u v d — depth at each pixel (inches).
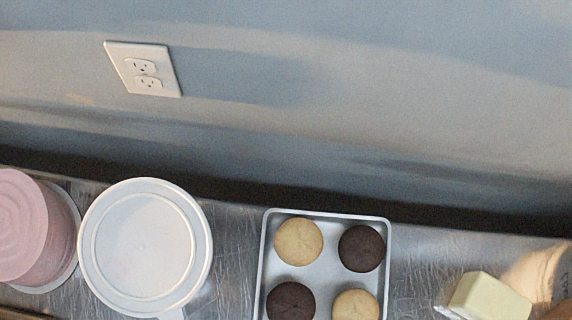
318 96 19.89
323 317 23.59
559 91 15.80
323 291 24.03
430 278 24.49
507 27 12.90
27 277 20.28
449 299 24.13
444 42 14.49
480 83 16.58
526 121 18.89
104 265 19.75
